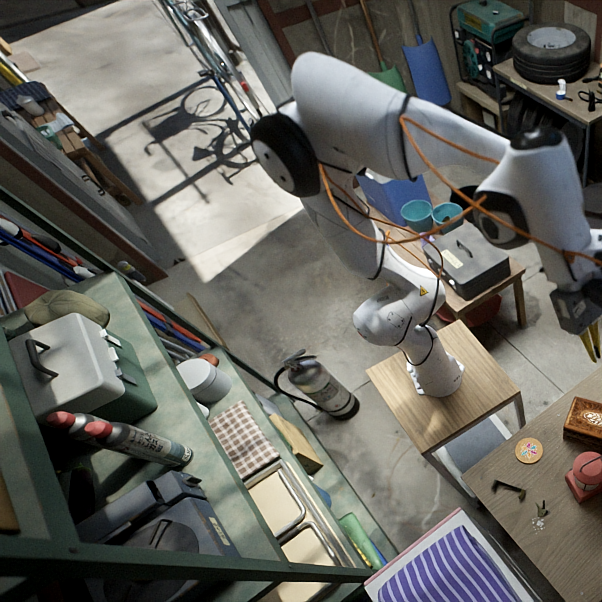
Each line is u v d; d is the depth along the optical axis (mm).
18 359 925
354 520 1657
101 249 2235
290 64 2233
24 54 3863
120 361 1010
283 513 1319
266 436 1453
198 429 998
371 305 804
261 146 522
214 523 854
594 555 994
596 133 2703
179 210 2829
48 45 3980
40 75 3707
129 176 3009
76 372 908
